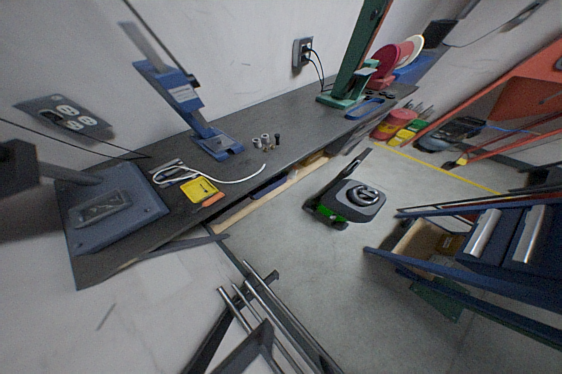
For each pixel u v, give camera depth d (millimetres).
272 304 860
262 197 1089
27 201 392
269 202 1297
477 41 1048
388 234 1105
